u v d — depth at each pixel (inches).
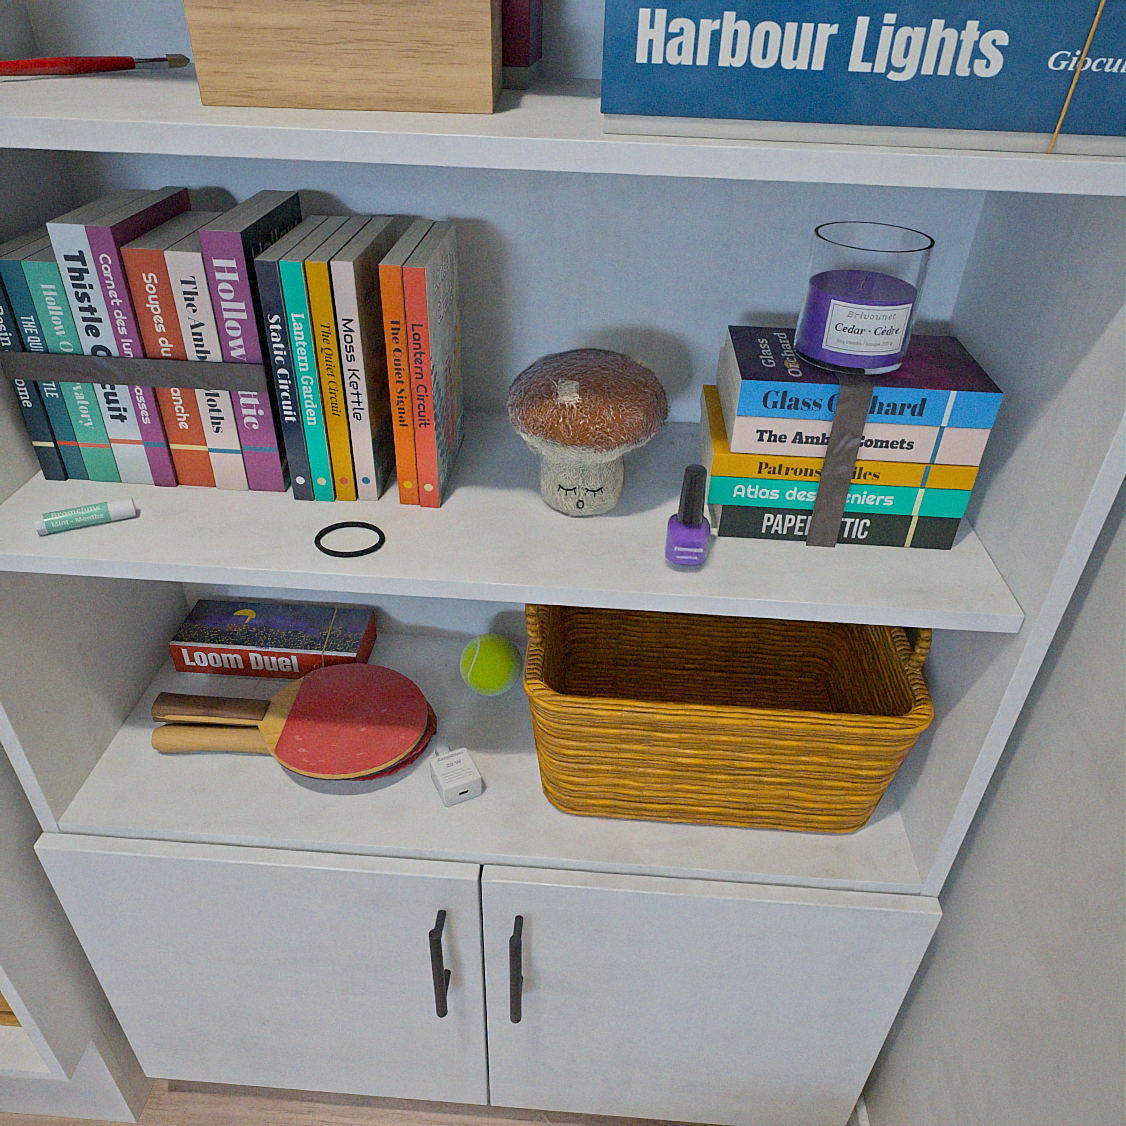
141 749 33.98
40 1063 35.29
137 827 30.98
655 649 37.72
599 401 24.38
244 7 19.13
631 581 24.67
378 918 31.72
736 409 24.32
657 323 31.25
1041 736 26.24
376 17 19.25
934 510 25.60
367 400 25.90
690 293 30.57
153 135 18.38
